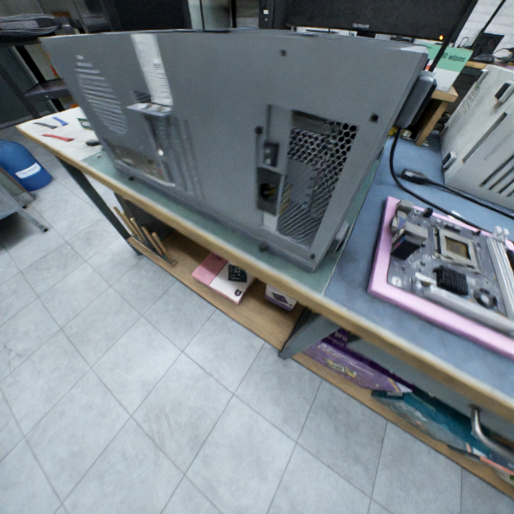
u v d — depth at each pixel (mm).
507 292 192
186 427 669
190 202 276
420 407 458
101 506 528
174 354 826
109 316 913
